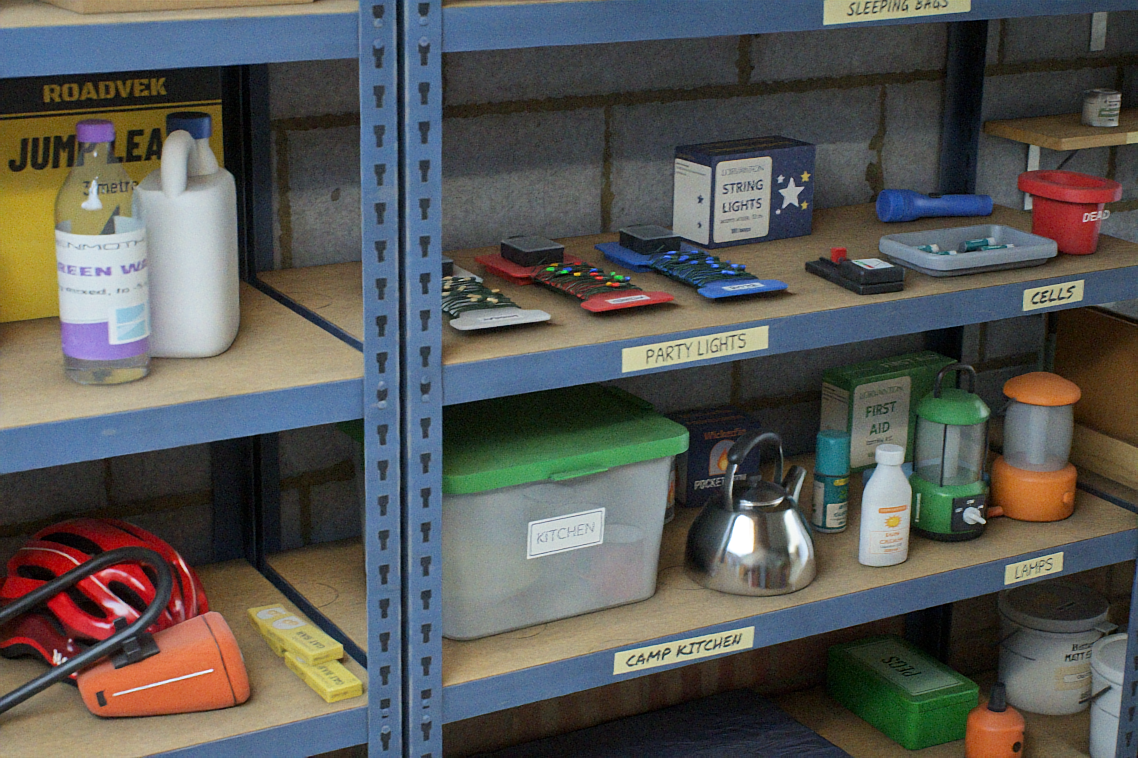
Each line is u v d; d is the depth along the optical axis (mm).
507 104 2517
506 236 2567
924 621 3123
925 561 2516
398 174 1978
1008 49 2907
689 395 2783
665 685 2901
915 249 2438
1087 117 2897
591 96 2575
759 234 2588
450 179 2505
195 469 2435
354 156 2430
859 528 2620
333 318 2204
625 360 2156
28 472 2329
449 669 2192
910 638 3117
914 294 2351
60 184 2154
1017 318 3060
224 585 2402
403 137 1958
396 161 1953
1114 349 2798
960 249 2544
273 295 2325
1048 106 2976
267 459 2472
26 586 2161
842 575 2467
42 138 2131
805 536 2423
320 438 2510
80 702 2101
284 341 2114
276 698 2117
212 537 2471
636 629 2302
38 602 2117
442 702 2155
